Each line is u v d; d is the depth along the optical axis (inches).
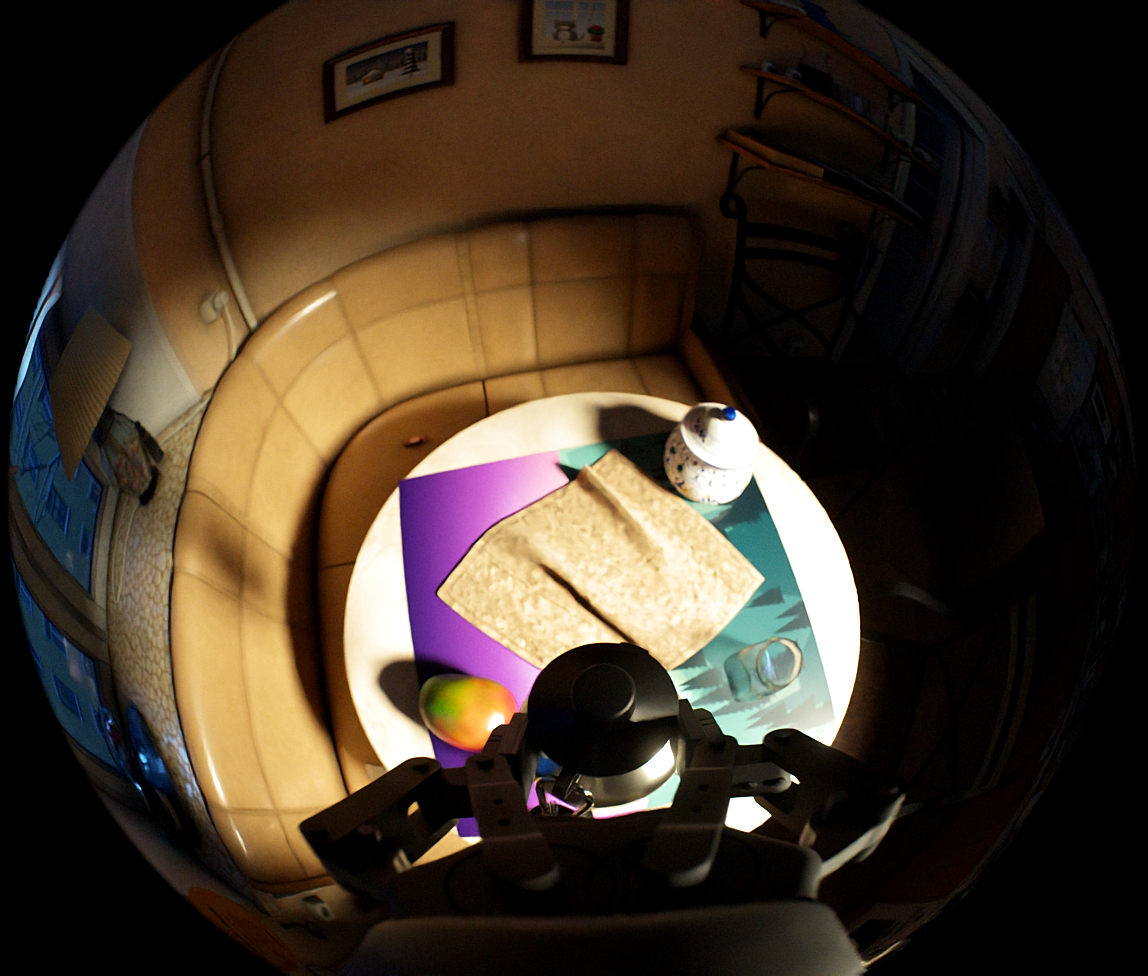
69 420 5.94
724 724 19.20
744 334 46.16
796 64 16.22
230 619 20.51
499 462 27.00
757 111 25.12
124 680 11.31
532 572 23.34
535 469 26.79
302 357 32.71
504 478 26.43
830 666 20.44
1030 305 39.76
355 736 27.11
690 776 3.12
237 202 20.93
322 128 19.18
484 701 17.08
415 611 22.14
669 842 2.06
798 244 42.99
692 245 38.25
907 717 26.51
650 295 42.56
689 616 22.20
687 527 24.84
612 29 15.96
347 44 9.69
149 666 13.33
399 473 39.53
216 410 23.54
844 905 19.36
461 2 9.35
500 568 23.42
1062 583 37.37
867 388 73.75
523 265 37.02
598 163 32.00
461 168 29.55
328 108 16.93
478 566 23.44
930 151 27.65
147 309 14.33
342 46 9.61
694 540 24.43
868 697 28.82
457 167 29.33
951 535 51.99
